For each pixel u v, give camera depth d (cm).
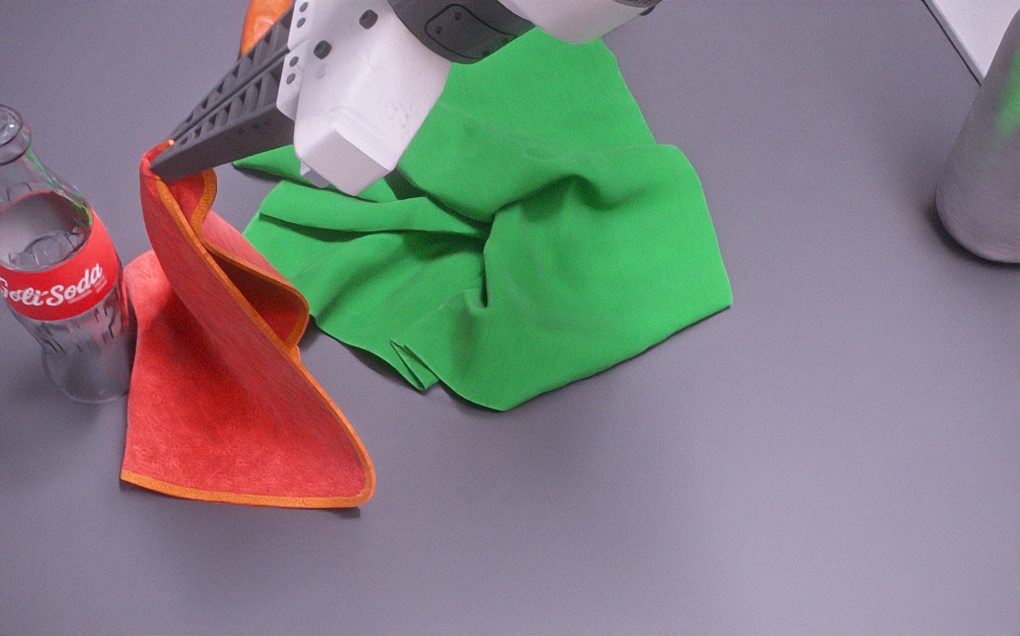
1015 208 60.9
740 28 75.5
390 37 37.8
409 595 54.1
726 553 55.6
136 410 56.6
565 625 53.4
